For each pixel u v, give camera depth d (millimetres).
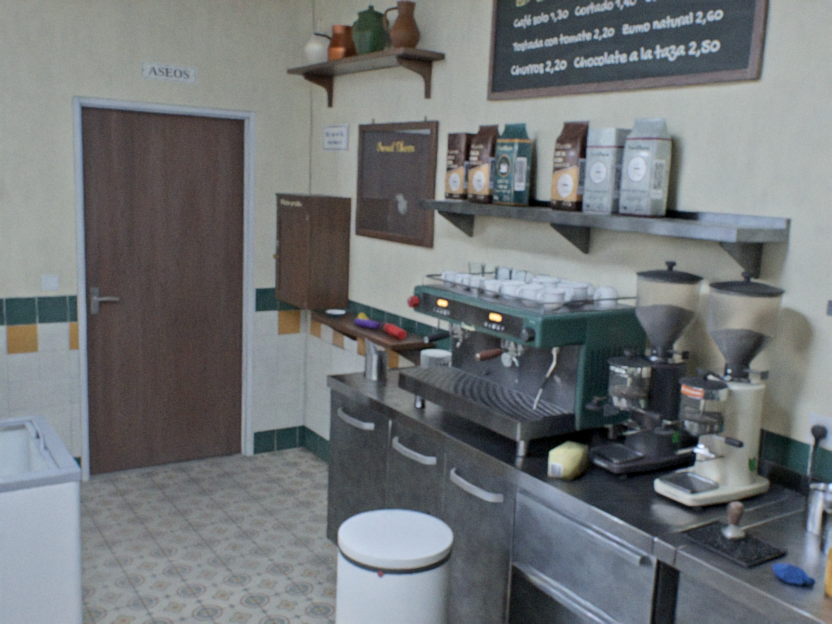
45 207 4257
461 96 3709
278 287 4852
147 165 4553
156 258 4663
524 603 2534
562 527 2371
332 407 3554
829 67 2292
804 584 1845
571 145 2923
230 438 5093
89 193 4413
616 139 2753
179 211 4690
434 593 2416
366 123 4430
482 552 2701
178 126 4609
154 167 4575
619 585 2197
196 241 4772
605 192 2799
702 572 1945
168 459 4898
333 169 4775
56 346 4395
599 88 2970
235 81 4687
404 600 2370
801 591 1825
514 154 3183
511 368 2913
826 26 2294
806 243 2375
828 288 2327
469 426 2906
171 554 3785
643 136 2654
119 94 4362
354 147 4554
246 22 4667
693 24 2634
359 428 3361
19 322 4278
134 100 4408
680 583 2026
